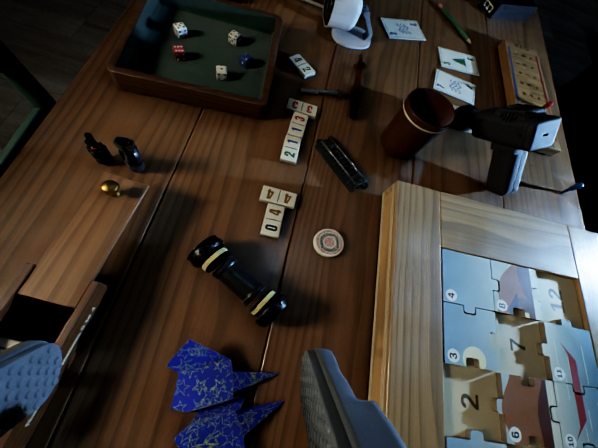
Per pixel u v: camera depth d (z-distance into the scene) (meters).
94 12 1.370
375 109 0.520
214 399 0.296
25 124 0.486
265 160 0.430
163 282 0.339
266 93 0.430
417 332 0.337
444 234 0.396
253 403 0.316
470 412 0.325
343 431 0.072
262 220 0.395
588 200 1.525
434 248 0.384
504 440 0.319
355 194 0.445
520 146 0.418
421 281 0.362
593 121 1.574
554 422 0.335
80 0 1.377
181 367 0.300
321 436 0.080
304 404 0.112
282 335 0.347
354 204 0.438
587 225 1.611
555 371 0.359
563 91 1.811
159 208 0.369
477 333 0.354
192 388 0.296
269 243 0.385
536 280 0.404
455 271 0.379
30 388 0.102
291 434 0.313
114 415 0.286
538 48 0.729
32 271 0.280
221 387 0.302
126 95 0.416
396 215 0.390
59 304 0.276
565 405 0.346
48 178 0.351
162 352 0.314
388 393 0.306
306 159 0.447
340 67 0.539
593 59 2.322
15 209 0.331
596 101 1.594
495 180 0.481
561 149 0.602
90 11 1.367
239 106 0.426
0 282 0.303
